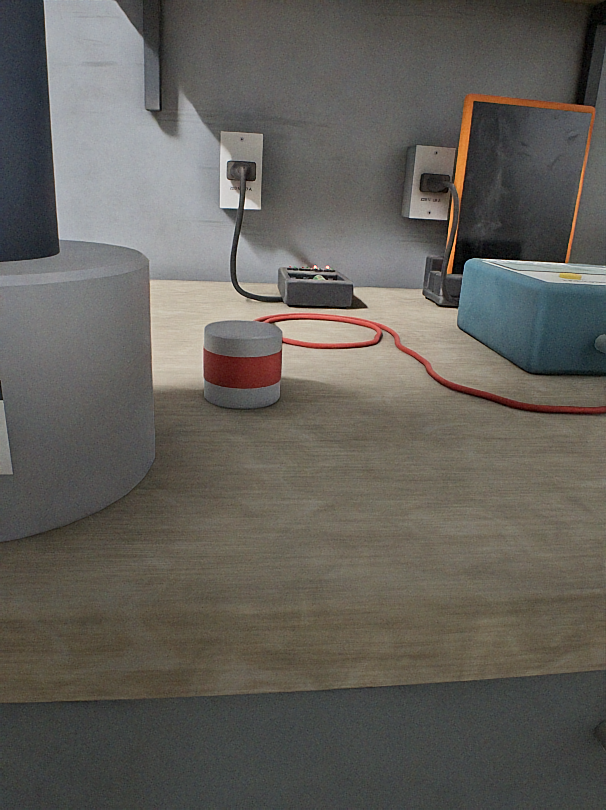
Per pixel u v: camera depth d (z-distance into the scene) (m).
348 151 0.812
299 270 0.747
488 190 0.728
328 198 0.831
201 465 0.292
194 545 0.227
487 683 0.251
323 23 0.753
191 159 0.791
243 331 0.367
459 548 0.235
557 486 0.291
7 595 0.193
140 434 0.263
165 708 0.234
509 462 0.315
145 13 0.705
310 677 0.209
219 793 0.255
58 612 0.188
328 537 0.238
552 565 0.227
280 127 0.791
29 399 0.209
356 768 0.260
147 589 0.201
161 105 0.757
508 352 0.505
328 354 0.501
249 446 0.317
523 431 0.359
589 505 0.274
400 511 0.260
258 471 0.289
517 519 0.259
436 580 0.215
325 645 0.204
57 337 0.209
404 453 0.319
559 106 0.703
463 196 0.727
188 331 0.551
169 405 0.367
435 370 0.474
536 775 0.278
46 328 0.205
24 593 0.195
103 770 0.242
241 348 0.354
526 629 0.214
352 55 0.770
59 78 0.737
